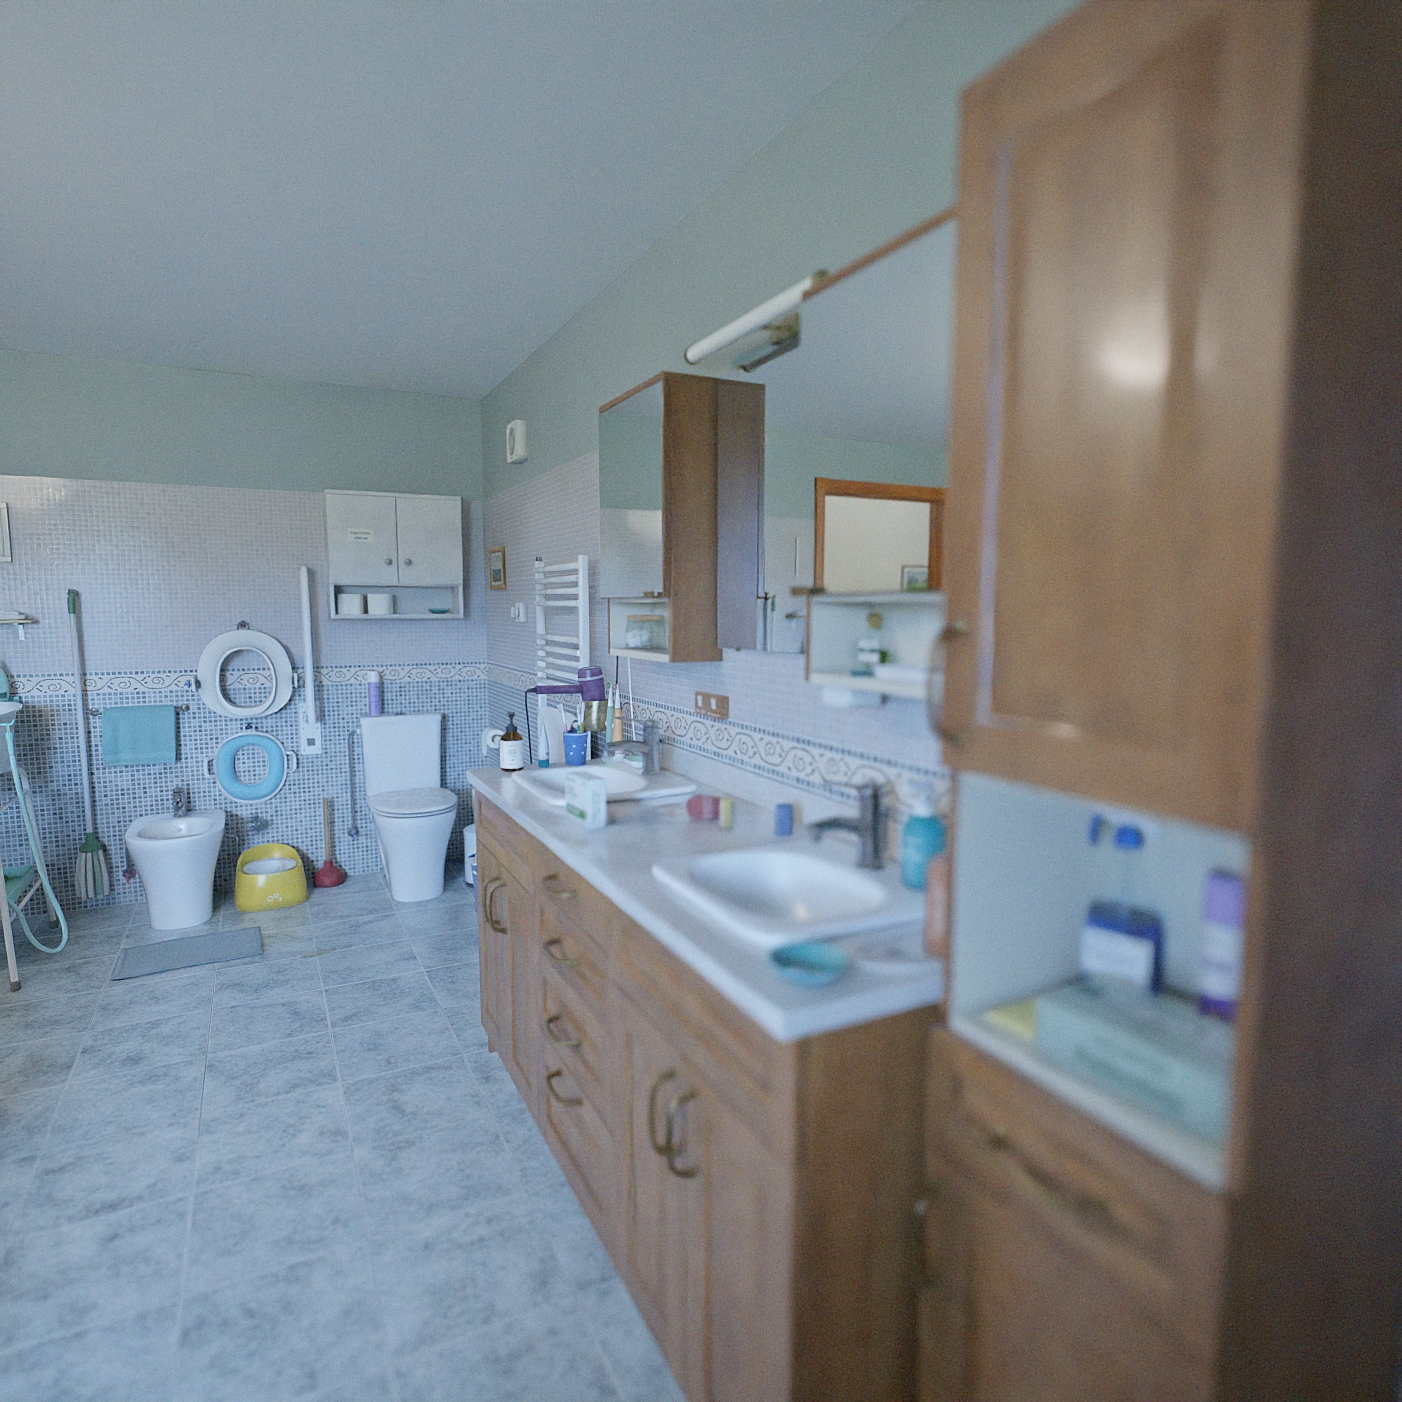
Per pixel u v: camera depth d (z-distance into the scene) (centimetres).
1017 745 93.5
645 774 234.6
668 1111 126.9
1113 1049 90.5
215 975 315.1
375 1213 192.0
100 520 371.8
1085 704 86.0
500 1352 156.3
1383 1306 90.5
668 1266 140.4
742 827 186.5
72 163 204.2
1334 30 66.1
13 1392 148.3
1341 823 77.6
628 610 255.0
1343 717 76.0
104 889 377.3
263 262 263.1
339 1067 252.6
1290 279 67.0
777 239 192.6
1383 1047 85.1
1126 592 81.1
